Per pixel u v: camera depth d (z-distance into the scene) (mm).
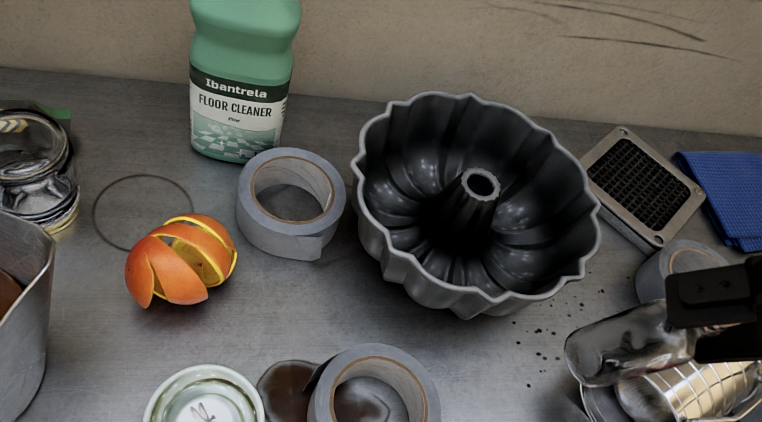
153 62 678
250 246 596
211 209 608
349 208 652
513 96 795
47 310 419
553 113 834
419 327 592
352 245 626
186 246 567
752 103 867
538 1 667
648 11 698
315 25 660
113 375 497
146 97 668
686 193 769
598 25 707
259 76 541
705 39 747
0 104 553
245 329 547
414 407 524
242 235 601
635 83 801
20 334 389
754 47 769
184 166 629
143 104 661
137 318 528
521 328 621
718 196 797
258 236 579
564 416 578
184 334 531
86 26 627
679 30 729
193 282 491
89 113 637
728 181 820
